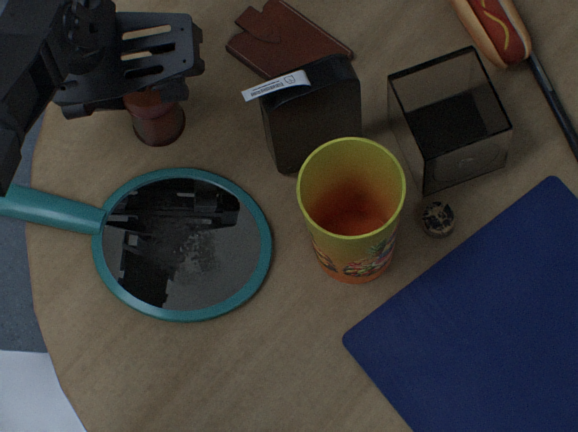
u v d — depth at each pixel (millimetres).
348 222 1180
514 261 1159
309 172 1082
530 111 1208
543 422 1110
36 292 1178
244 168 1206
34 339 1954
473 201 1183
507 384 1123
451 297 1151
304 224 1185
